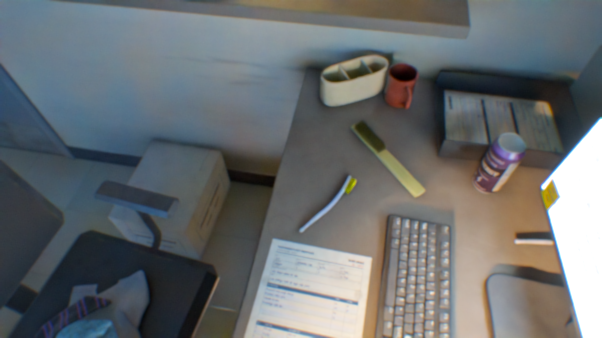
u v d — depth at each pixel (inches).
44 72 57.39
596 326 22.31
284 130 58.15
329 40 44.01
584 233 24.21
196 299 39.73
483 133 39.52
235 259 63.34
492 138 39.11
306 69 46.30
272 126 57.91
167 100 57.47
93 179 73.25
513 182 36.25
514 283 30.03
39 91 61.32
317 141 39.56
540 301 29.19
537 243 32.31
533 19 37.81
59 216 38.36
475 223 33.78
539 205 34.75
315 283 30.80
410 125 40.68
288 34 44.36
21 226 34.42
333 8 34.91
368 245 32.70
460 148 36.68
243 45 46.77
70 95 60.70
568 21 37.33
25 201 34.42
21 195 33.97
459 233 33.23
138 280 39.88
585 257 23.89
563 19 37.27
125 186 39.58
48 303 39.47
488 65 42.86
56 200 70.58
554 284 30.49
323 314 29.38
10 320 58.07
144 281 39.82
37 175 73.98
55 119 66.85
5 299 34.05
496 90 42.80
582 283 23.93
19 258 34.72
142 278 39.92
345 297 30.11
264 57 47.67
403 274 30.23
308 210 34.79
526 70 42.49
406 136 39.79
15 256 34.32
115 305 37.92
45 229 36.82
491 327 28.31
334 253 32.29
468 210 34.55
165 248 62.16
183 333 37.94
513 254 32.03
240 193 70.91
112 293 39.73
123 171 74.25
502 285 29.96
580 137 36.77
